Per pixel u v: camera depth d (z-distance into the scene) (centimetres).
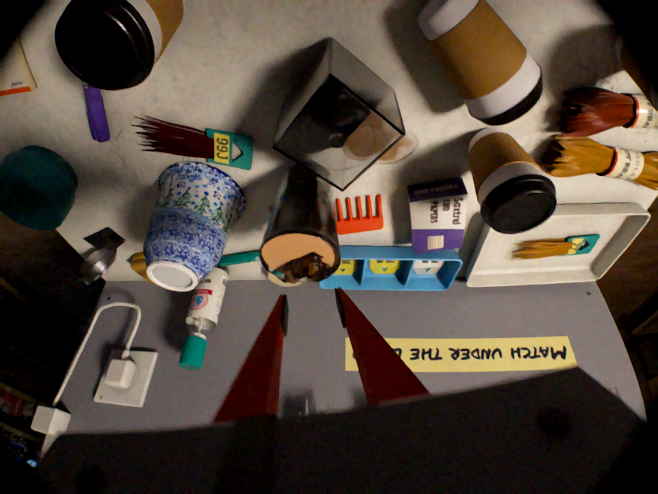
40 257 204.5
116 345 50.8
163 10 19.6
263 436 6.5
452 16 20.6
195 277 33.5
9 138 34.2
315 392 44.3
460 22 20.7
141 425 42.7
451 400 7.0
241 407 10.0
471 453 5.6
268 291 55.1
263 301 54.0
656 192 36.8
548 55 26.0
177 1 21.7
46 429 39.1
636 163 31.2
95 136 32.3
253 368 12.2
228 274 55.8
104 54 17.9
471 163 31.8
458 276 53.7
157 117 32.7
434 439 6.0
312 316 51.5
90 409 44.3
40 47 26.1
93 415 43.8
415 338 47.9
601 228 42.4
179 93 30.7
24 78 27.4
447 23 21.1
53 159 35.5
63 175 35.7
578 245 44.7
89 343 51.3
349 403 43.0
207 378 46.6
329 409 40.2
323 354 47.5
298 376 45.8
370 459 5.8
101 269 45.6
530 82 22.8
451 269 49.2
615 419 5.5
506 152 28.1
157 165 37.8
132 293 57.1
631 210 37.1
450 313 49.9
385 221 44.0
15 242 192.1
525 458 5.2
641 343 268.1
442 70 28.1
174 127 33.3
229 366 47.5
